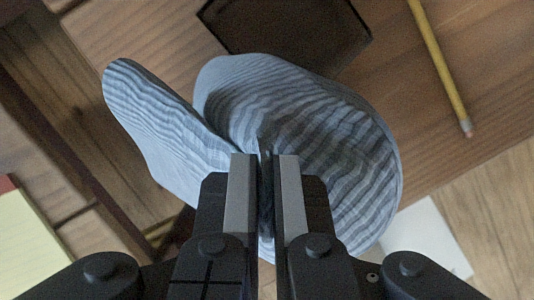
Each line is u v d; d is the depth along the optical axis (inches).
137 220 45.67
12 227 15.59
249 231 3.55
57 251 16.21
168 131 5.20
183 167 5.69
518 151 48.47
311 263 3.30
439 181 15.90
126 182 43.84
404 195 15.95
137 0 12.18
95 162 42.55
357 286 3.17
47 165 15.13
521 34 14.07
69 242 16.44
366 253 49.02
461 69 14.28
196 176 5.62
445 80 14.10
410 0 12.95
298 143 5.45
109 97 5.36
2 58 37.72
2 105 14.21
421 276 3.34
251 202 3.84
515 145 15.75
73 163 18.90
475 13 13.59
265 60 8.17
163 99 5.12
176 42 12.77
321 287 3.12
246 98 5.92
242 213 3.71
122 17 12.31
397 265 3.40
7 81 17.39
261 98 5.95
